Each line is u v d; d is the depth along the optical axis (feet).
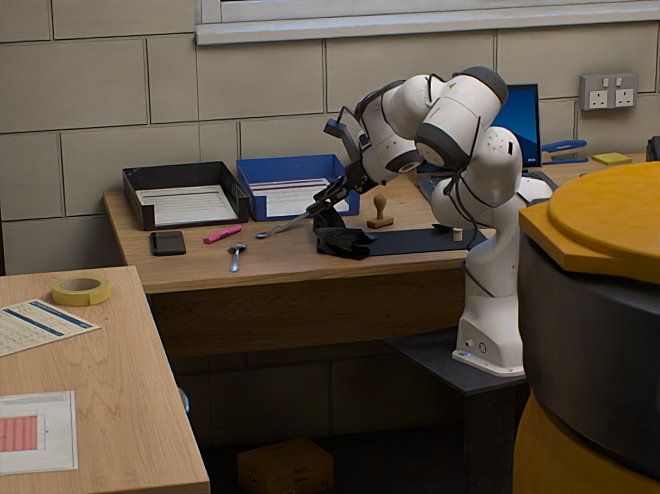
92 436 8.363
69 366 9.256
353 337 14.369
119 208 13.566
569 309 7.007
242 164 14.135
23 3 13.496
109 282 10.353
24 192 13.964
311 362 14.975
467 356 11.946
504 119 14.163
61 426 8.475
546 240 7.185
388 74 14.316
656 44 14.748
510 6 14.705
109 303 10.224
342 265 12.107
